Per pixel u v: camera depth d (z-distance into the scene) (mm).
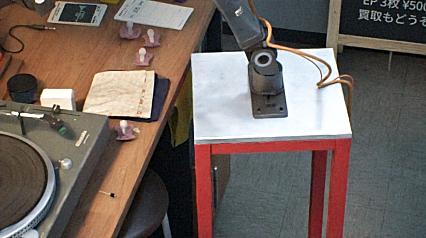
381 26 3484
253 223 3143
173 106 2315
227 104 2164
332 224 2256
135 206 2353
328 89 2200
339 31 3531
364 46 3532
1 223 1788
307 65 2269
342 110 2143
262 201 3219
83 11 2518
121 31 2429
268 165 3351
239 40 2071
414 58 3805
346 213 3173
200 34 2445
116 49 2397
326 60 2283
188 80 2394
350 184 3275
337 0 3464
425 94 3635
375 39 3509
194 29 2458
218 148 2099
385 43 3508
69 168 1942
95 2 2557
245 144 2096
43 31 2459
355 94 3640
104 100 2211
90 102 2202
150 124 2179
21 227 1786
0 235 1772
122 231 2297
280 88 2175
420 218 3153
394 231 3110
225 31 3936
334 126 2102
